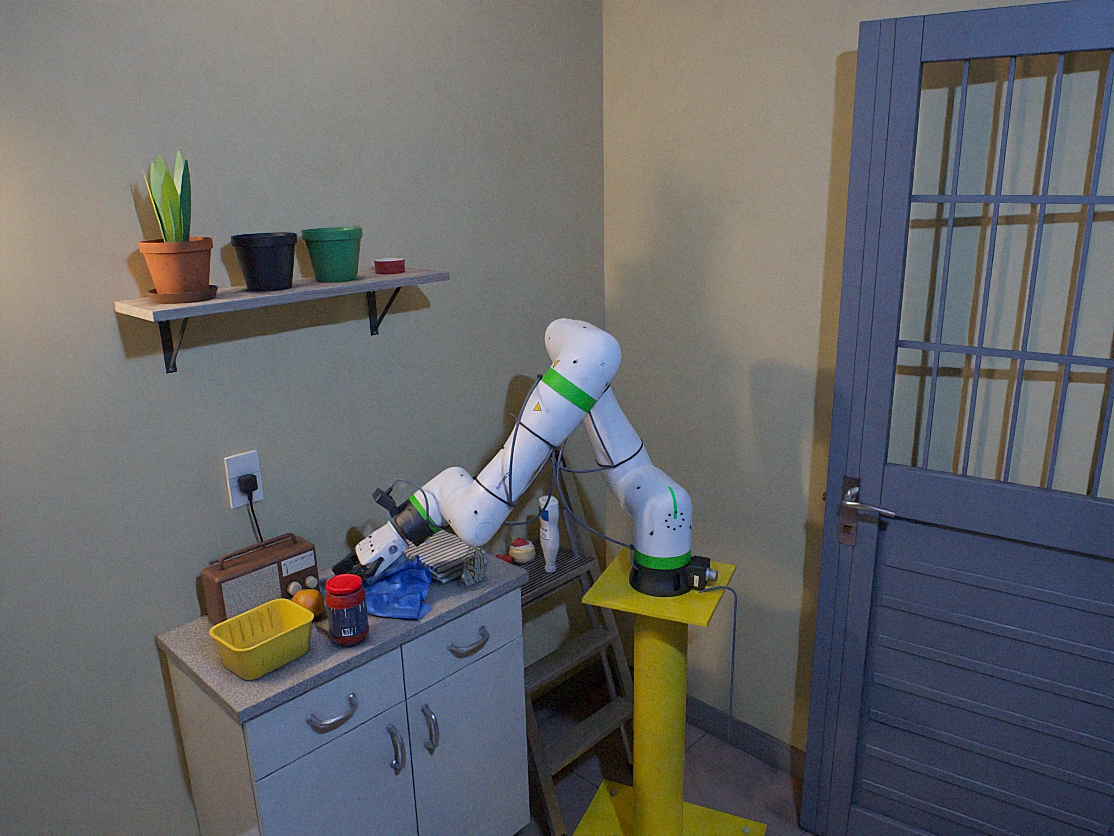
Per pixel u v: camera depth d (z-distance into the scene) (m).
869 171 1.800
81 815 1.745
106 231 1.578
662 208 2.425
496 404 2.403
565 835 2.269
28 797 1.660
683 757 2.091
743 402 2.379
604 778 2.553
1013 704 1.928
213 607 1.780
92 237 1.563
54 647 1.647
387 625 1.807
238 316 1.799
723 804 2.435
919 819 2.136
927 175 1.892
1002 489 1.808
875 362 1.895
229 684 1.607
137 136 1.587
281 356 1.890
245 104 1.725
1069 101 1.667
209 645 1.743
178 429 1.749
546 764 2.270
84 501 1.639
